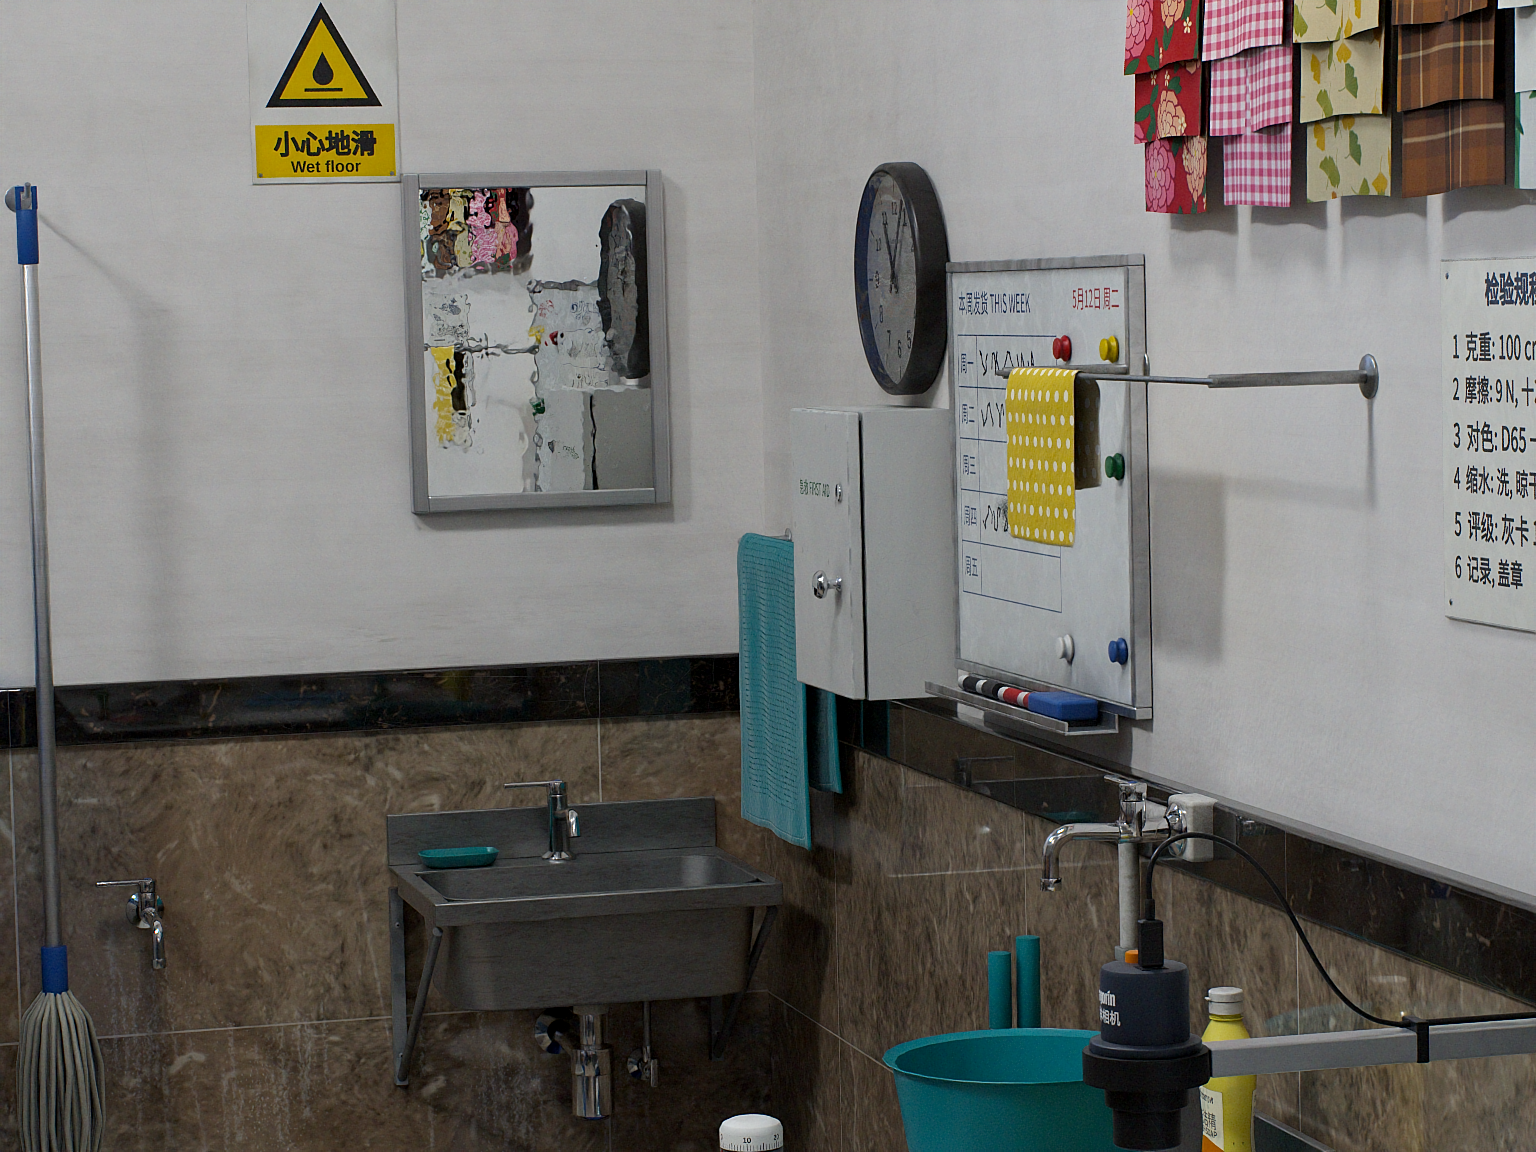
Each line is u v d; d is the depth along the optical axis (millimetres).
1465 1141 3323
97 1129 5226
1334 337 3573
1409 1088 3431
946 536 4709
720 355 5551
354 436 5428
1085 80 4196
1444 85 3234
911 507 4695
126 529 5358
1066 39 4249
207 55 5346
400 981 5447
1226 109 3708
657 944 5190
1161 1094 2314
